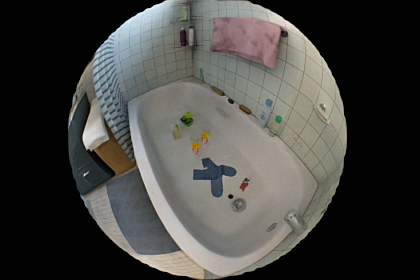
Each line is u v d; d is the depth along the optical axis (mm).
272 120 643
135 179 865
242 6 258
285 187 571
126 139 710
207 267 209
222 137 1002
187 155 902
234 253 296
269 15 200
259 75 571
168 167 826
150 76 949
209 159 848
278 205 542
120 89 777
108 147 643
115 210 622
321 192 283
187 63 1080
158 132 1049
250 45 397
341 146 191
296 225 203
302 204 357
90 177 558
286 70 405
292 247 96
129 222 588
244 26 349
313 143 420
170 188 650
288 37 252
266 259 159
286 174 574
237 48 481
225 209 640
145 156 571
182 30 714
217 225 568
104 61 319
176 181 759
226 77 814
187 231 351
